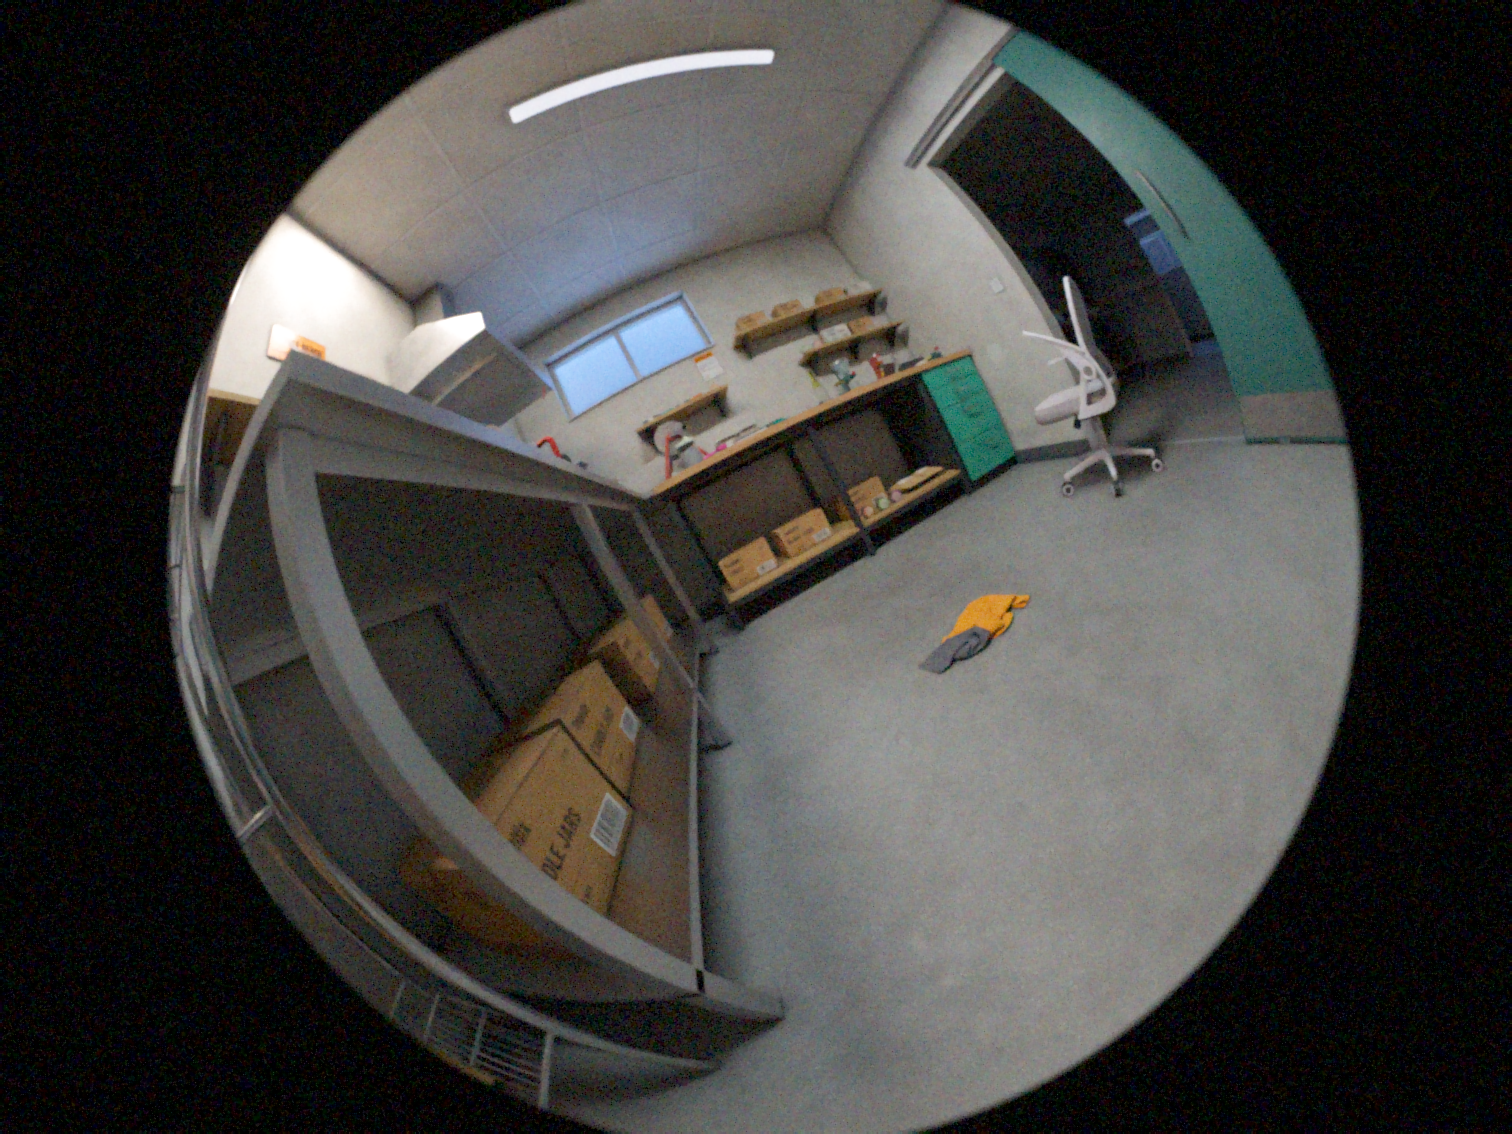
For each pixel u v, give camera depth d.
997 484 2.084
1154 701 0.376
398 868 0.201
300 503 0.114
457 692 0.800
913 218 1.609
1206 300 0.382
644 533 1.780
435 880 0.204
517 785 0.370
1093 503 1.125
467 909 0.215
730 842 0.664
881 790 0.632
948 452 2.161
